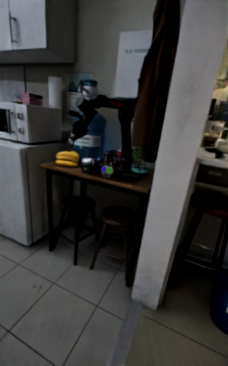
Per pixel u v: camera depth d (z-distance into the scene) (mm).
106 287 1229
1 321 969
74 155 1252
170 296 1213
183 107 741
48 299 1109
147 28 1193
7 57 1512
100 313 1061
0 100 1901
